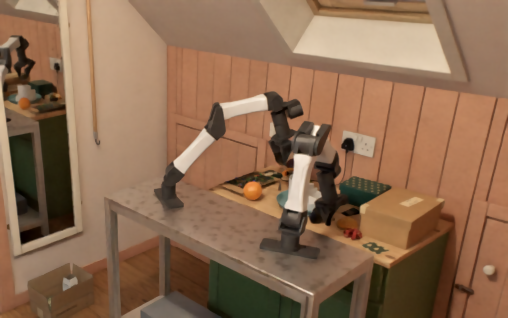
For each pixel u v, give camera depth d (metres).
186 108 3.287
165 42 3.251
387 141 2.412
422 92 2.255
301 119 2.705
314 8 2.499
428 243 2.184
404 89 2.303
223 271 2.721
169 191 2.410
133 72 3.176
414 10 2.207
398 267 2.104
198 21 2.774
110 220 2.506
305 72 2.622
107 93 3.102
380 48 2.271
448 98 2.190
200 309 2.646
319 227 2.262
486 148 2.138
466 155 2.196
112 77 3.092
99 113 3.106
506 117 2.066
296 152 1.943
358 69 2.381
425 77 2.183
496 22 1.737
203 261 3.532
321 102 2.599
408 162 2.369
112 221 2.515
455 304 2.371
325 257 1.988
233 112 2.299
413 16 2.216
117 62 3.085
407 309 2.278
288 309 2.456
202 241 2.100
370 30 2.337
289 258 1.983
